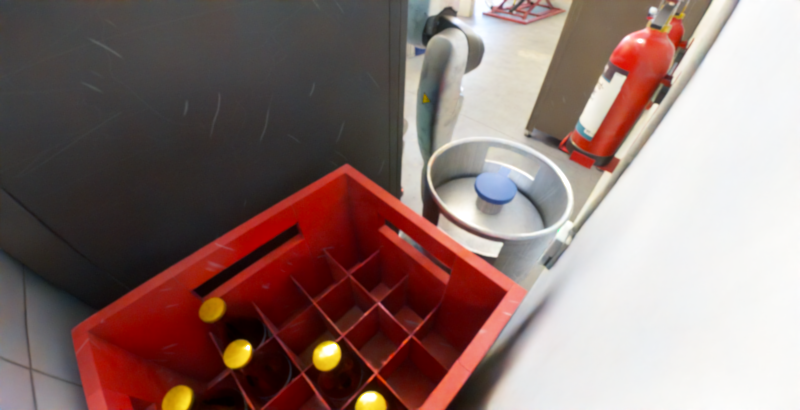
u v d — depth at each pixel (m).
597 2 1.016
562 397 0.133
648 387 0.079
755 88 0.131
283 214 0.393
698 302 0.082
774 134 0.091
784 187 0.071
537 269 0.968
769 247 0.065
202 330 0.388
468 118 1.671
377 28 0.422
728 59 0.222
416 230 0.382
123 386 0.257
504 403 0.228
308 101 0.403
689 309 0.085
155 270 0.357
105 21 0.206
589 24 1.075
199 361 0.415
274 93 0.359
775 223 0.068
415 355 0.456
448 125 0.668
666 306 0.100
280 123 0.388
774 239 0.065
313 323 0.475
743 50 0.188
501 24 3.278
